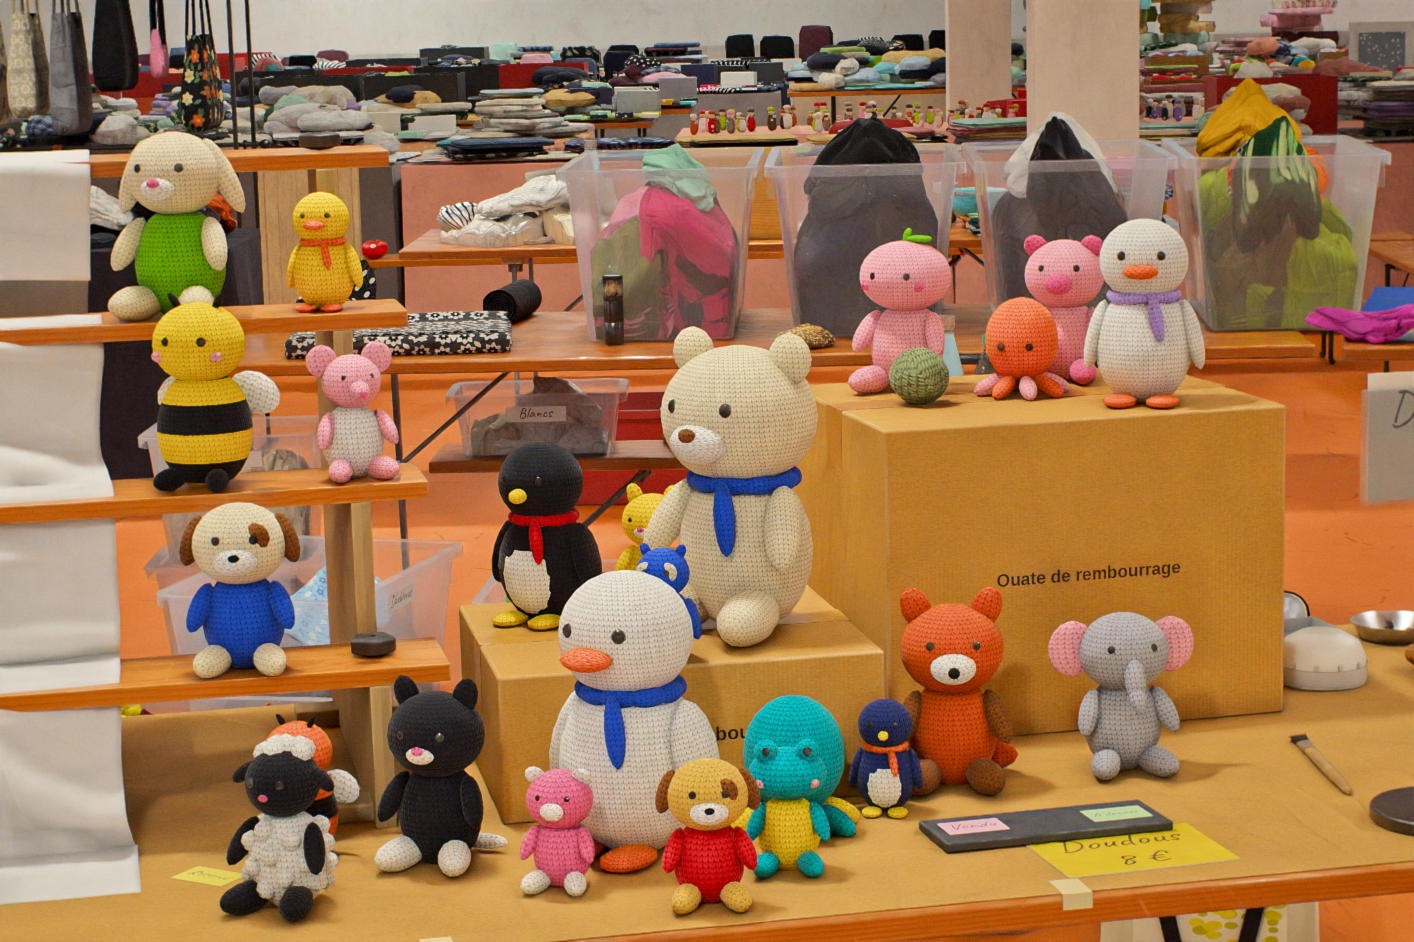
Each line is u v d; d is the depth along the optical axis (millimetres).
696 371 2528
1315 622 3068
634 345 5694
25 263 2629
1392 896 4571
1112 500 2679
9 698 2366
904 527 2632
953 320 4685
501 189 11620
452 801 2320
